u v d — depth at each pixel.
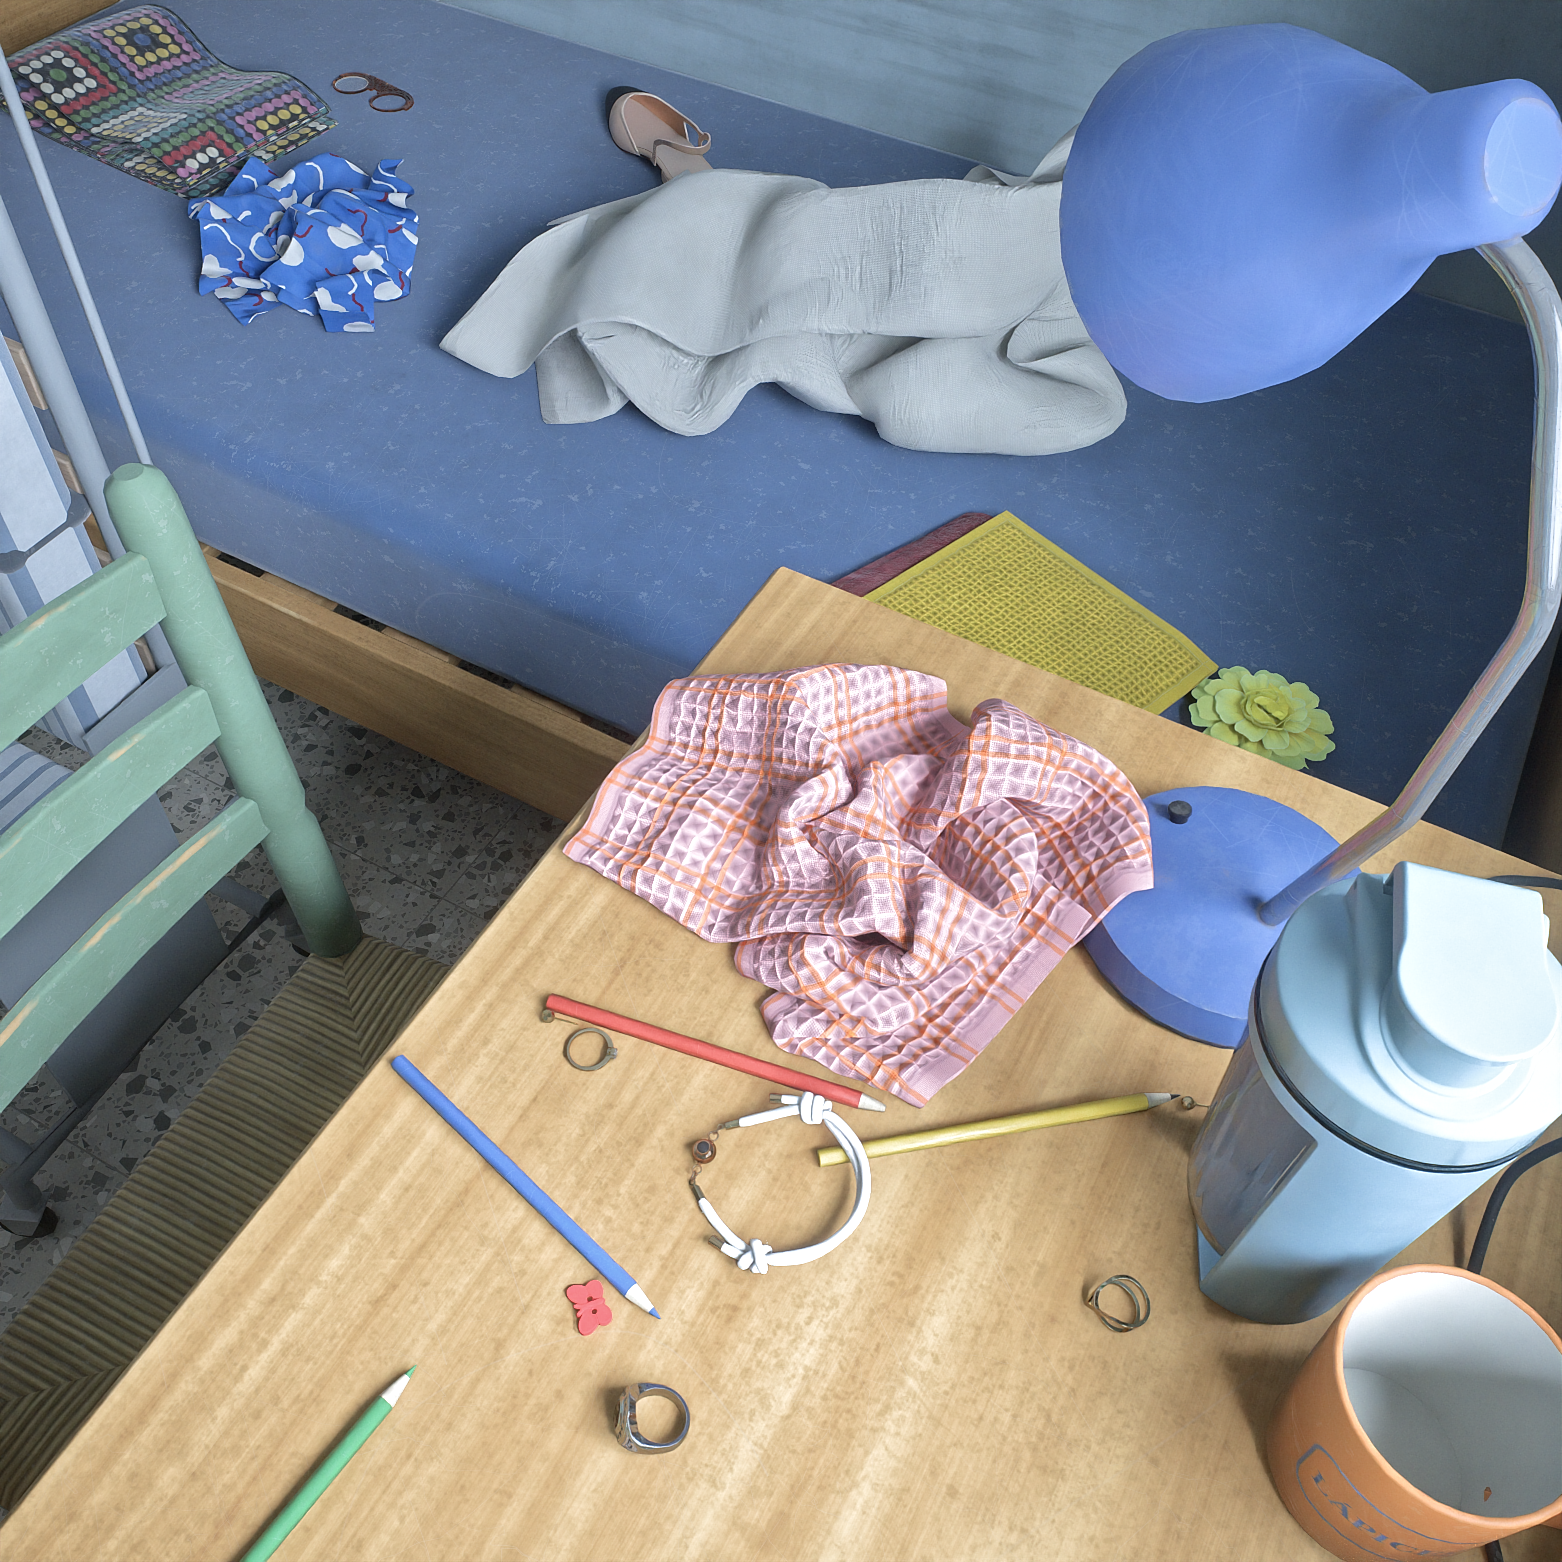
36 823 0.738
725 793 0.703
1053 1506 0.525
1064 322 1.350
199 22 1.852
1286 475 1.353
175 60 1.700
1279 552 1.284
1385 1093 0.428
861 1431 0.539
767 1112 0.611
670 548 1.257
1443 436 1.399
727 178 1.368
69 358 1.396
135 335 1.424
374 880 1.582
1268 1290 0.543
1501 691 0.490
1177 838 0.685
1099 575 1.256
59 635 0.709
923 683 0.754
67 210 1.562
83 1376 0.818
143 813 1.198
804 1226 0.588
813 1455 0.533
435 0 1.927
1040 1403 0.548
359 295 1.421
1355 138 0.448
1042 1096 0.629
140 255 1.512
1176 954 0.649
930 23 1.746
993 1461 0.534
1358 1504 0.476
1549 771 1.224
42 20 1.849
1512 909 0.434
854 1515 0.521
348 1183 0.592
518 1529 0.514
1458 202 0.422
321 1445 0.529
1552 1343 0.478
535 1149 0.605
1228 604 1.239
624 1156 0.604
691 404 1.314
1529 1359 0.489
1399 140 0.435
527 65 1.812
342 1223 0.582
